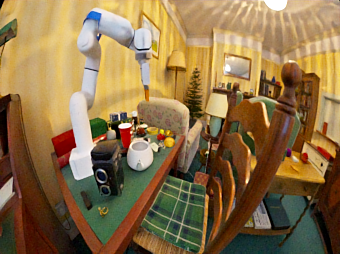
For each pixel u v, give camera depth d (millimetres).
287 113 85
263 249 490
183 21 2231
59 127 445
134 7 842
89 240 155
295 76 66
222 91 2593
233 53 2315
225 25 1981
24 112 169
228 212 240
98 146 260
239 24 1722
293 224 492
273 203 637
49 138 373
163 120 1042
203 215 442
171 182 618
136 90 1231
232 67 2427
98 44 300
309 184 246
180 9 1781
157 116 1063
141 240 361
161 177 398
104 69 743
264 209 636
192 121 3041
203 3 1479
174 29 1995
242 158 259
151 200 328
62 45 341
